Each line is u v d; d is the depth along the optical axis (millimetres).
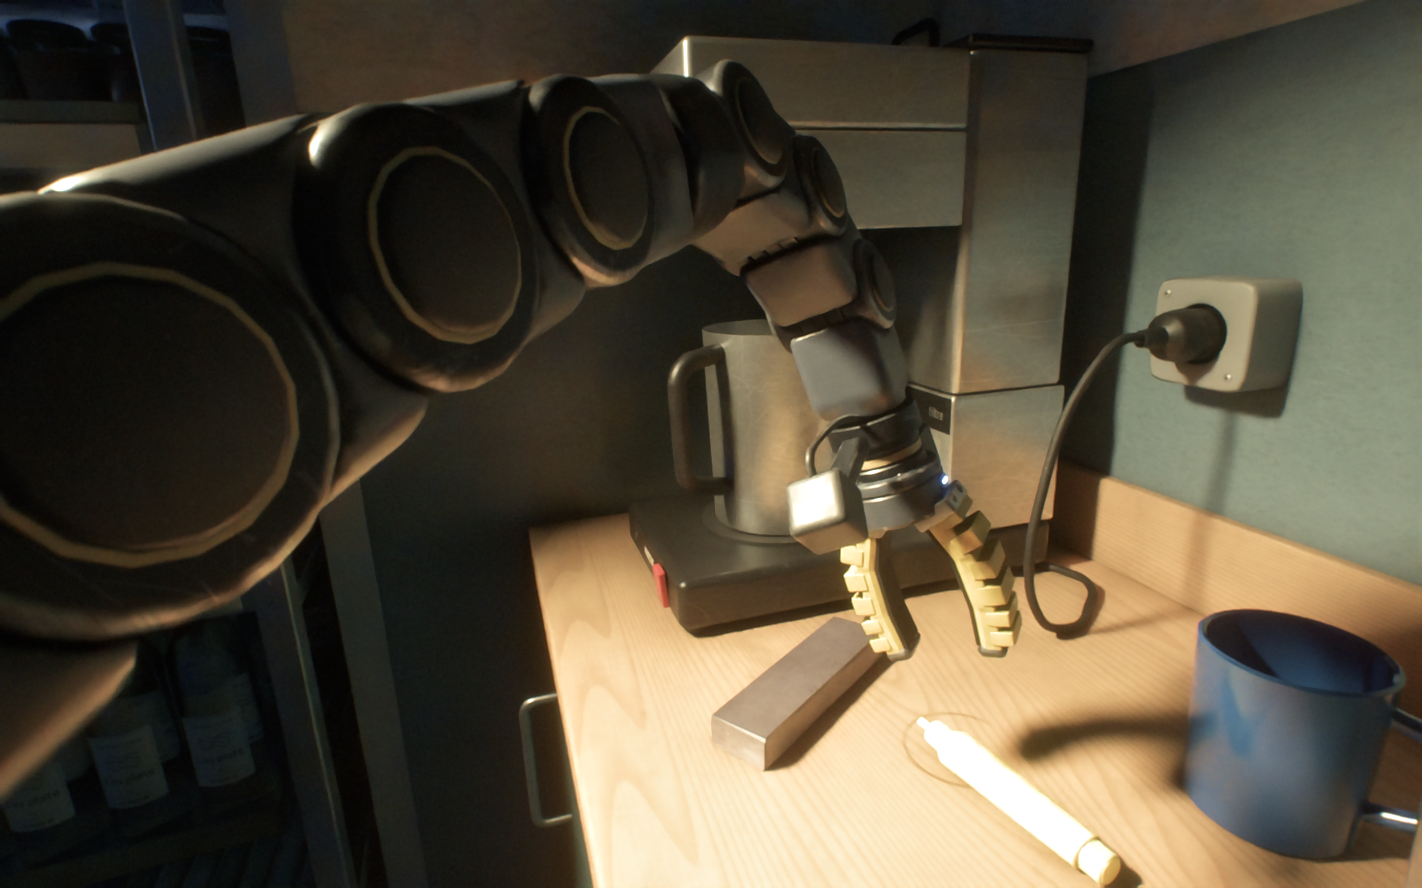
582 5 695
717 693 491
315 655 1158
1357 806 339
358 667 782
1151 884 338
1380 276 442
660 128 199
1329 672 376
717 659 531
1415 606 433
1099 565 659
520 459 783
